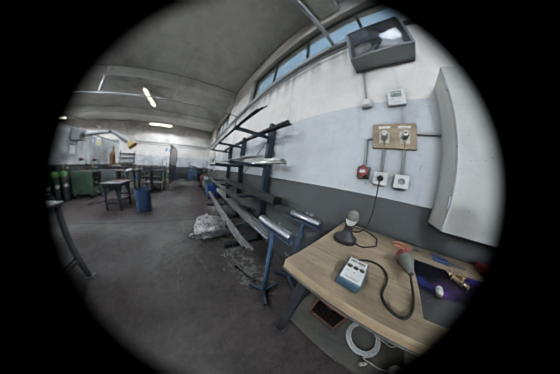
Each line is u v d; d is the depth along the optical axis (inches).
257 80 77.36
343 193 28.66
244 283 30.55
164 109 131.82
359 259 11.87
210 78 83.53
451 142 6.71
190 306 17.51
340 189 29.35
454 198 6.52
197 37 31.17
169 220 58.75
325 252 14.20
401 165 17.13
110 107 65.08
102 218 30.82
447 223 7.11
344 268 9.59
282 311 21.72
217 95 105.17
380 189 21.13
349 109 24.95
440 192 10.06
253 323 17.33
